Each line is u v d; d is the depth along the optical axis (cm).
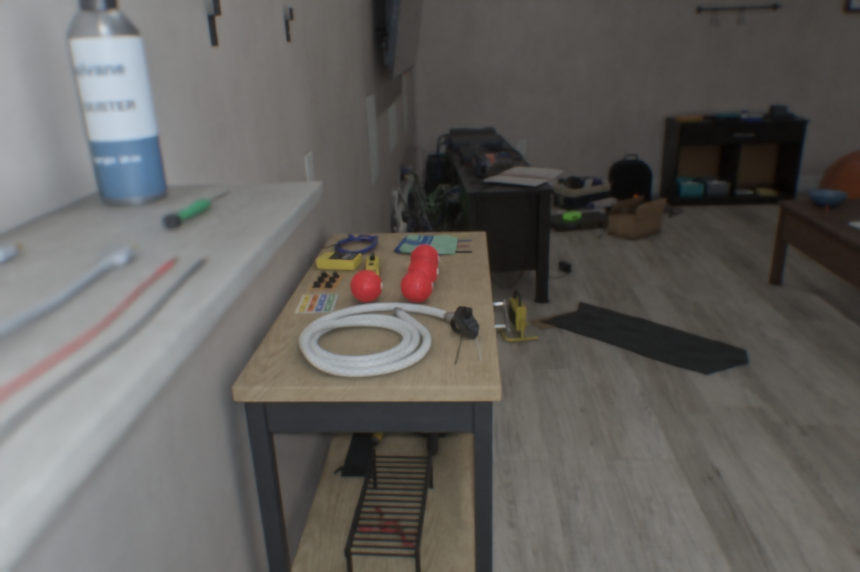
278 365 118.3
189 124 101.1
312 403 113.7
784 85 502.6
